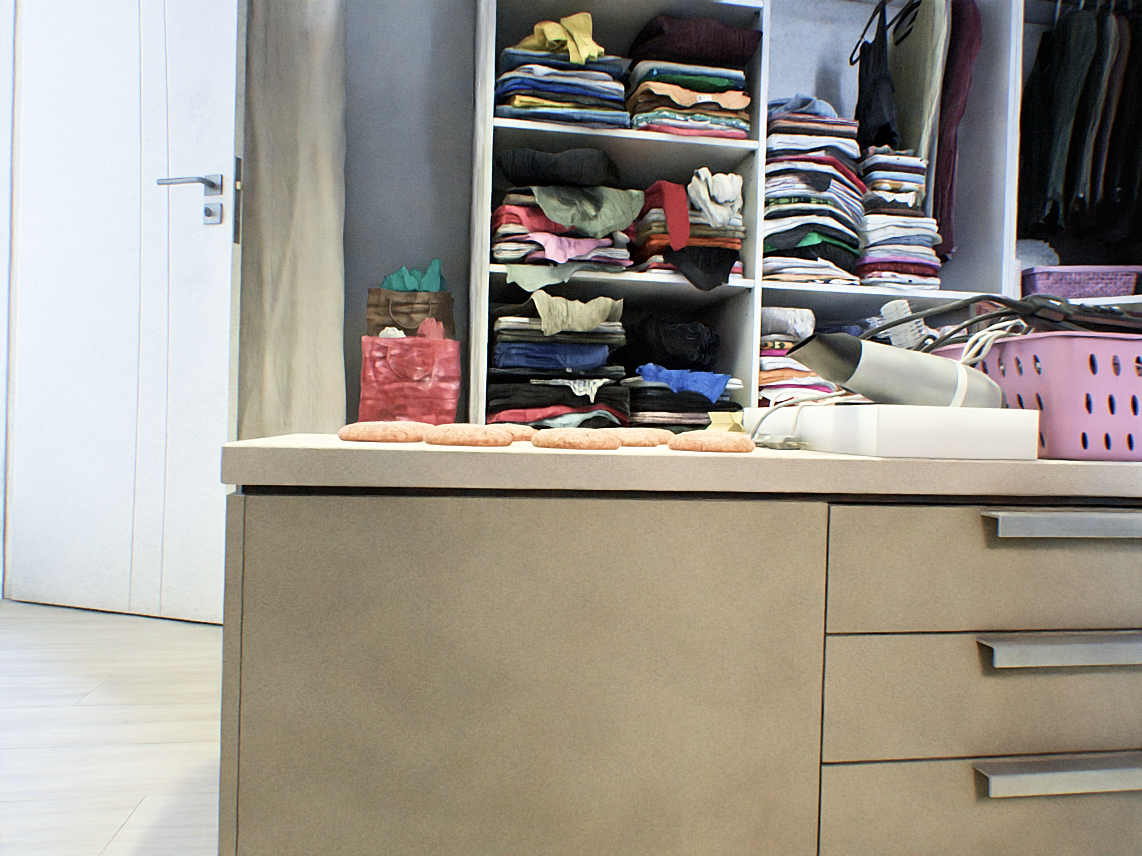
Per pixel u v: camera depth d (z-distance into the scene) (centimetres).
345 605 78.8
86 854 94.1
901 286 212.5
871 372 92.2
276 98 207.8
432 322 206.8
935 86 219.3
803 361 95.1
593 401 201.0
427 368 202.4
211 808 105.8
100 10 203.6
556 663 82.3
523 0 206.1
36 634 183.7
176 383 197.4
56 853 94.2
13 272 215.6
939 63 218.0
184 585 197.0
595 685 83.0
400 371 200.9
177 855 94.5
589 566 82.7
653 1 204.8
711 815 85.3
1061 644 88.0
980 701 90.2
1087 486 91.4
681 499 84.9
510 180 198.3
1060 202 230.8
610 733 83.3
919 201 223.1
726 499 86.2
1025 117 269.5
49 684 151.0
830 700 87.2
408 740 80.0
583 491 83.7
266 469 77.0
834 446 97.1
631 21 215.4
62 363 207.4
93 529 204.8
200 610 195.7
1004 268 218.2
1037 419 90.6
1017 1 217.6
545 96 197.3
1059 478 90.8
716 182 194.5
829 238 211.9
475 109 220.1
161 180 191.7
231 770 77.4
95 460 204.5
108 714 137.1
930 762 89.3
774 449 105.5
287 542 77.9
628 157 216.7
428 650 80.2
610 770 83.4
